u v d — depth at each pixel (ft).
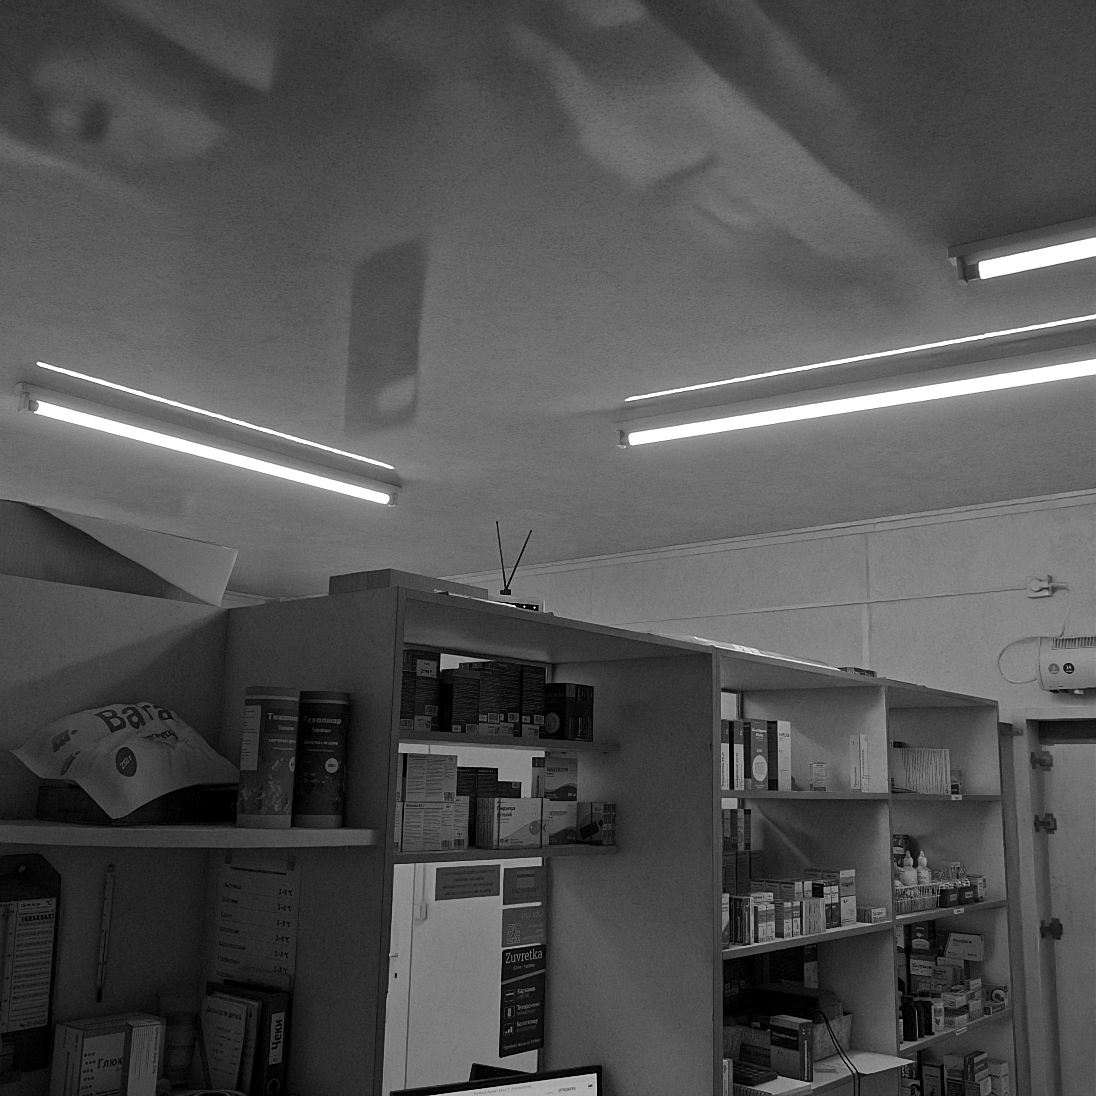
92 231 6.622
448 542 15.036
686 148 5.625
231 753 6.154
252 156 5.785
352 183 6.028
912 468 11.102
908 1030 9.374
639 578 15.248
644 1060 7.386
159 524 14.352
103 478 12.174
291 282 7.252
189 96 5.282
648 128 5.461
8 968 5.239
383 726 5.423
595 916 7.821
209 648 6.270
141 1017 5.474
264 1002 5.360
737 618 14.178
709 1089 7.058
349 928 5.339
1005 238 6.407
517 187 6.032
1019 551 12.103
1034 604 11.912
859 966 9.293
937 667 12.459
